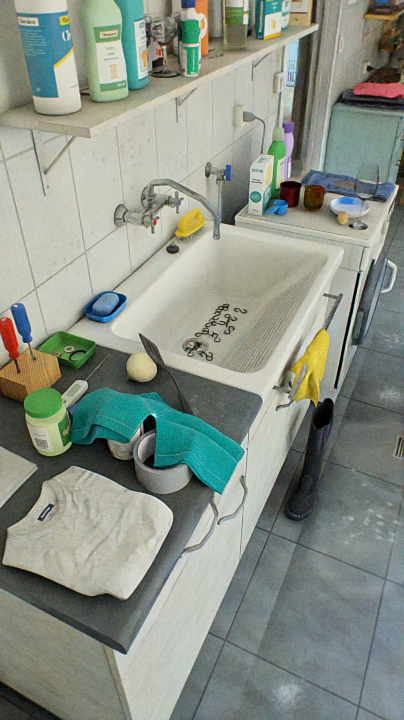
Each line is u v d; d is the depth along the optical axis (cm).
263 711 146.2
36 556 85.8
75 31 113.4
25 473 101.9
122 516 91.4
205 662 156.2
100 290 149.8
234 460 103.2
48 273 126.8
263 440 149.7
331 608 168.4
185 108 166.5
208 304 195.4
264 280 189.5
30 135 109.6
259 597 171.4
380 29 423.1
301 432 227.9
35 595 83.5
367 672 153.8
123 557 84.6
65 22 91.4
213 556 130.4
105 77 103.6
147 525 89.7
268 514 195.8
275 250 181.0
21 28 90.8
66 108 98.3
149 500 93.1
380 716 145.3
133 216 145.4
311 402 242.4
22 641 104.4
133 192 151.9
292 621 165.3
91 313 144.8
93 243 140.6
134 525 90.0
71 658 95.4
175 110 161.1
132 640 80.0
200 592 127.9
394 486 205.4
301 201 212.9
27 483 100.5
